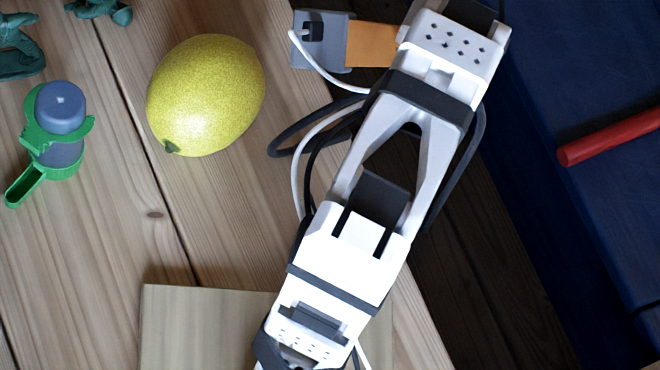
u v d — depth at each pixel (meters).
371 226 0.842
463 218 2.023
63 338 1.070
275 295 1.097
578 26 1.628
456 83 0.902
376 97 0.899
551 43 1.613
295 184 0.915
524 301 1.991
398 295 1.131
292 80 1.188
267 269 1.120
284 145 1.164
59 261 1.093
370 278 0.849
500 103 1.753
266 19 1.206
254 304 1.092
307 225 0.911
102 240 1.105
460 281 1.985
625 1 1.653
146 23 1.184
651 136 1.589
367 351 1.093
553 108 1.581
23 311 1.073
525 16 1.621
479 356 1.948
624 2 1.652
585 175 1.555
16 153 1.120
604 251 1.533
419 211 0.859
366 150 0.876
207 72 1.095
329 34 0.974
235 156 1.152
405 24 0.955
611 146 1.561
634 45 1.632
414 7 0.956
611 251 1.526
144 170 1.134
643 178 1.567
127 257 1.103
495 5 1.619
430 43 0.904
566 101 1.587
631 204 1.551
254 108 1.117
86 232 1.105
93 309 1.083
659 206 1.557
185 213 1.126
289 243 1.131
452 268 1.991
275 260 1.124
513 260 2.012
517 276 2.004
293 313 0.963
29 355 1.061
